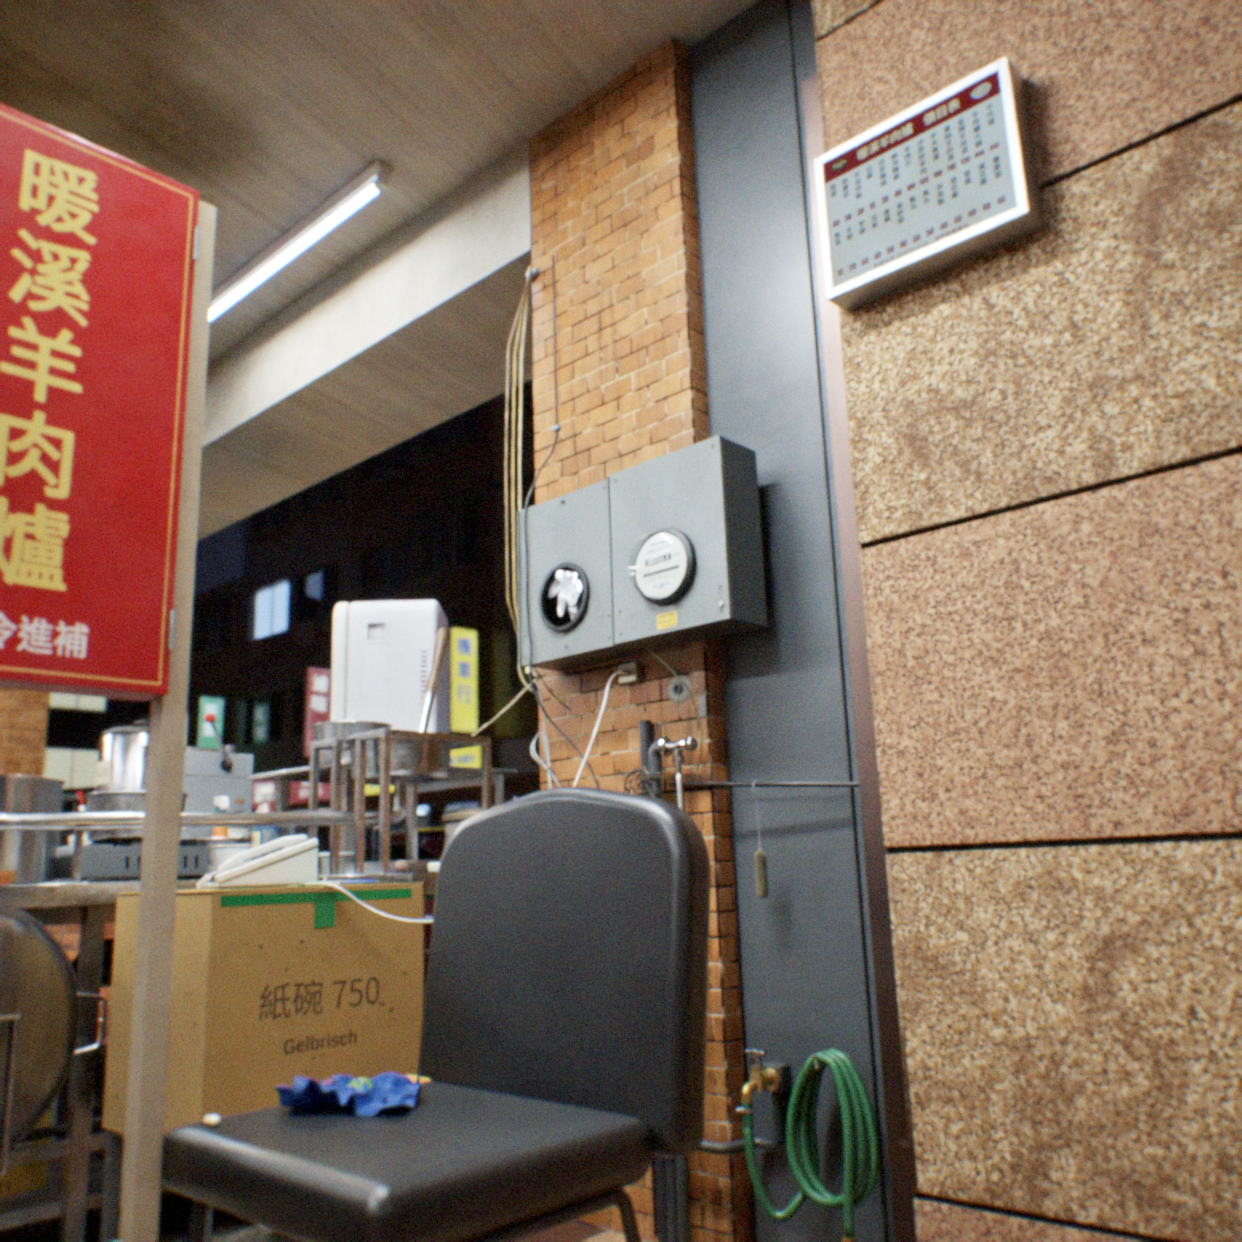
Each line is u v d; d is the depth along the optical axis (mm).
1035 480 1996
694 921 1606
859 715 2202
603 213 2990
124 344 1667
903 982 2034
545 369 3066
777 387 2559
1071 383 1975
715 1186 2290
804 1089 2163
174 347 1729
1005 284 2093
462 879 1953
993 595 2021
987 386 2089
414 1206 1218
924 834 2047
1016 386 2048
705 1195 2304
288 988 2092
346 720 3186
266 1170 1346
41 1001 2185
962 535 2082
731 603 2319
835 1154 2176
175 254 1759
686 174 2823
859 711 2204
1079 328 1979
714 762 2471
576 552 2675
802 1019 2272
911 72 2315
